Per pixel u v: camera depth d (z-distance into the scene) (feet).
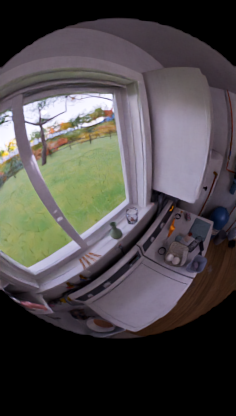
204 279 1.759
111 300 1.107
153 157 1.825
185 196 1.660
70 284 1.159
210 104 0.713
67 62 0.359
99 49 0.444
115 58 0.652
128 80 0.961
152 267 1.876
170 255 1.891
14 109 0.380
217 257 2.467
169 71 0.747
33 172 0.736
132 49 0.668
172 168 1.642
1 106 0.235
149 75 0.989
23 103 0.453
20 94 0.343
